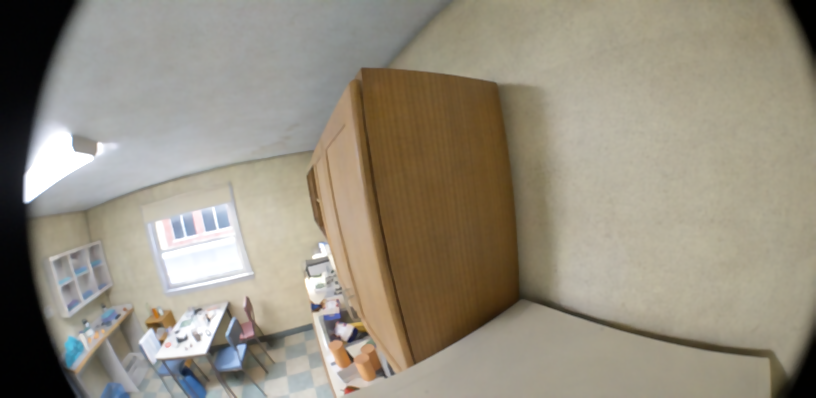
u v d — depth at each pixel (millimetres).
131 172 822
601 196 352
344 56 766
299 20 471
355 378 995
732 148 133
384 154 359
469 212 456
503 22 428
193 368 1391
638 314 294
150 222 1468
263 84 765
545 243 476
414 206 390
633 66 245
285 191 2618
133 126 430
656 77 218
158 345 965
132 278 1188
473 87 457
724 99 127
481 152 470
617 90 283
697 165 193
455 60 590
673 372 149
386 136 360
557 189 430
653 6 169
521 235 531
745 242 119
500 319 441
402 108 373
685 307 210
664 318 245
